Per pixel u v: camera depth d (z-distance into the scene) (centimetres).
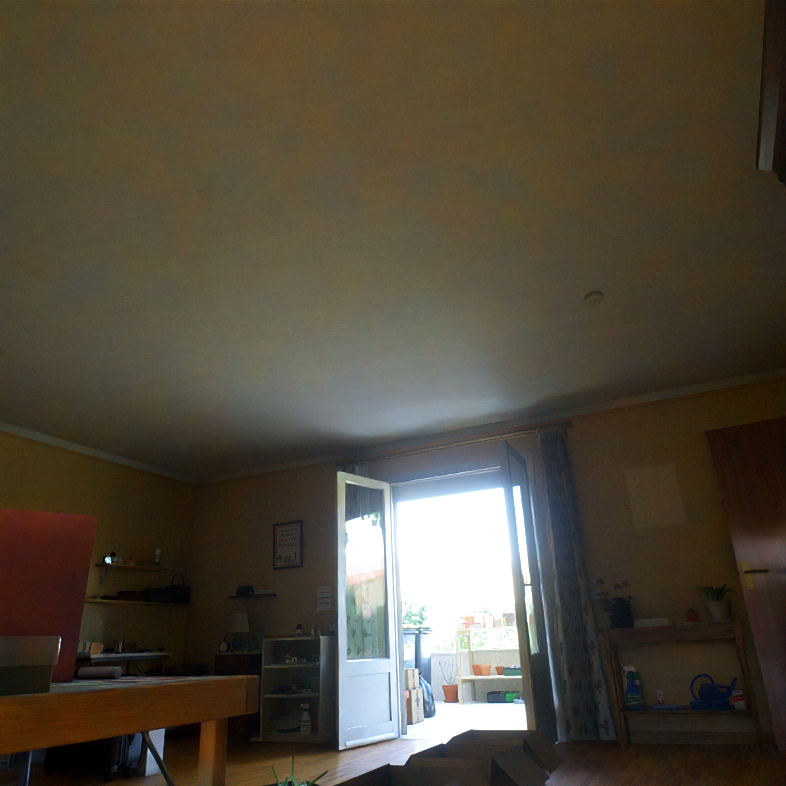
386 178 253.8
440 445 543.2
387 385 458.0
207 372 423.7
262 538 618.0
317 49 196.9
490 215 278.8
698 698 414.8
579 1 185.0
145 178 247.6
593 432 504.7
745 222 290.3
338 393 468.7
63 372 414.1
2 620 86.4
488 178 256.2
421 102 218.4
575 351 416.2
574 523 472.7
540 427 506.8
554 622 471.4
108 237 281.8
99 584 546.0
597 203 273.7
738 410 461.1
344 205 268.4
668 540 454.3
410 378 447.6
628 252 310.0
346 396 475.0
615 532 472.6
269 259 303.5
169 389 448.4
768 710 395.6
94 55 195.0
